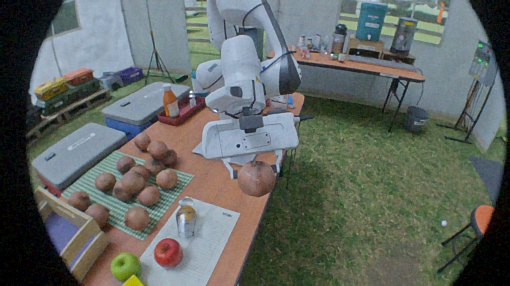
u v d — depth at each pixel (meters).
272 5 2.834
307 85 3.303
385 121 2.763
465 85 2.565
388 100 3.039
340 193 1.711
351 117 2.810
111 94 3.151
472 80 2.496
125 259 0.474
